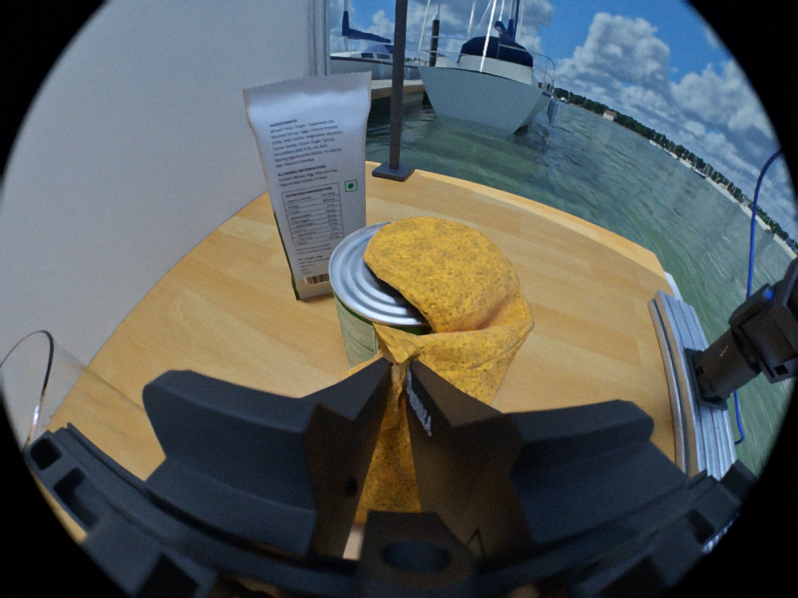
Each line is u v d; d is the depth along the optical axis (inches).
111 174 5.77
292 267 7.83
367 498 4.65
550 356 8.29
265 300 9.54
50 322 4.19
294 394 7.15
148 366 6.89
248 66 9.69
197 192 10.74
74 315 5.36
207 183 11.14
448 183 17.10
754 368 3.15
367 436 2.46
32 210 2.83
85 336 5.96
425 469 2.37
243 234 12.48
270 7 8.14
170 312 8.72
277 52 10.79
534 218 14.78
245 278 10.29
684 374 6.05
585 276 11.36
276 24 9.33
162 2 3.45
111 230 6.61
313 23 11.19
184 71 6.62
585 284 10.95
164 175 8.44
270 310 9.23
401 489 4.83
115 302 7.50
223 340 8.16
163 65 5.51
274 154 5.19
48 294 4.05
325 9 10.63
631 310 9.87
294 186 5.91
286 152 5.24
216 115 9.69
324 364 7.93
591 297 10.36
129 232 7.57
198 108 8.48
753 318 3.07
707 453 3.60
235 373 7.37
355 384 2.63
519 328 4.78
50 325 4.19
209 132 9.82
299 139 5.15
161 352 7.40
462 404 2.30
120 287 7.68
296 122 4.92
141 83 5.10
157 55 4.96
